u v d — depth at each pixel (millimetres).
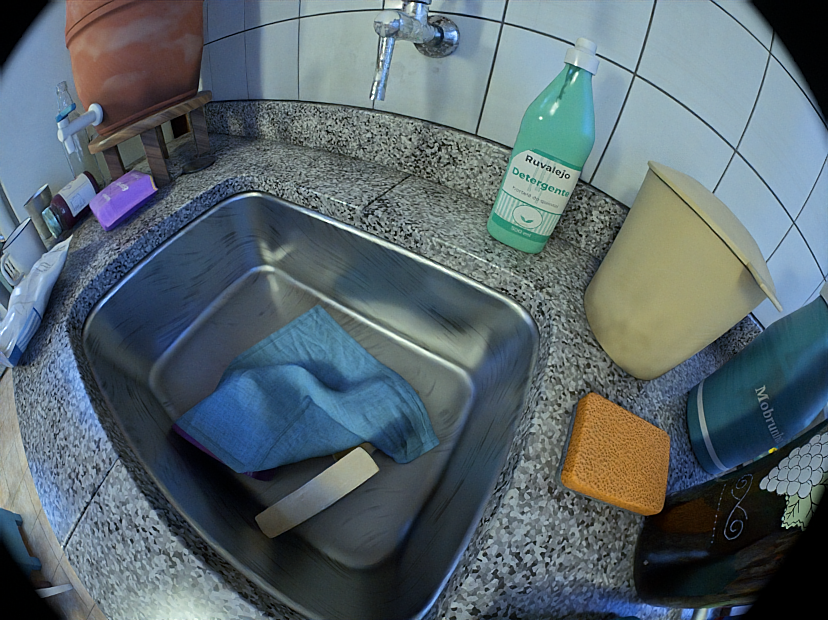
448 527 177
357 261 360
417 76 274
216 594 73
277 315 418
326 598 125
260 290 444
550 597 88
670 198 120
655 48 110
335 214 327
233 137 461
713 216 91
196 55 237
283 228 393
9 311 86
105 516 74
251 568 114
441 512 213
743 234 81
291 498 203
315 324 415
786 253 103
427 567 151
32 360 110
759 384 85
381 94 208
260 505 242
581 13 131
